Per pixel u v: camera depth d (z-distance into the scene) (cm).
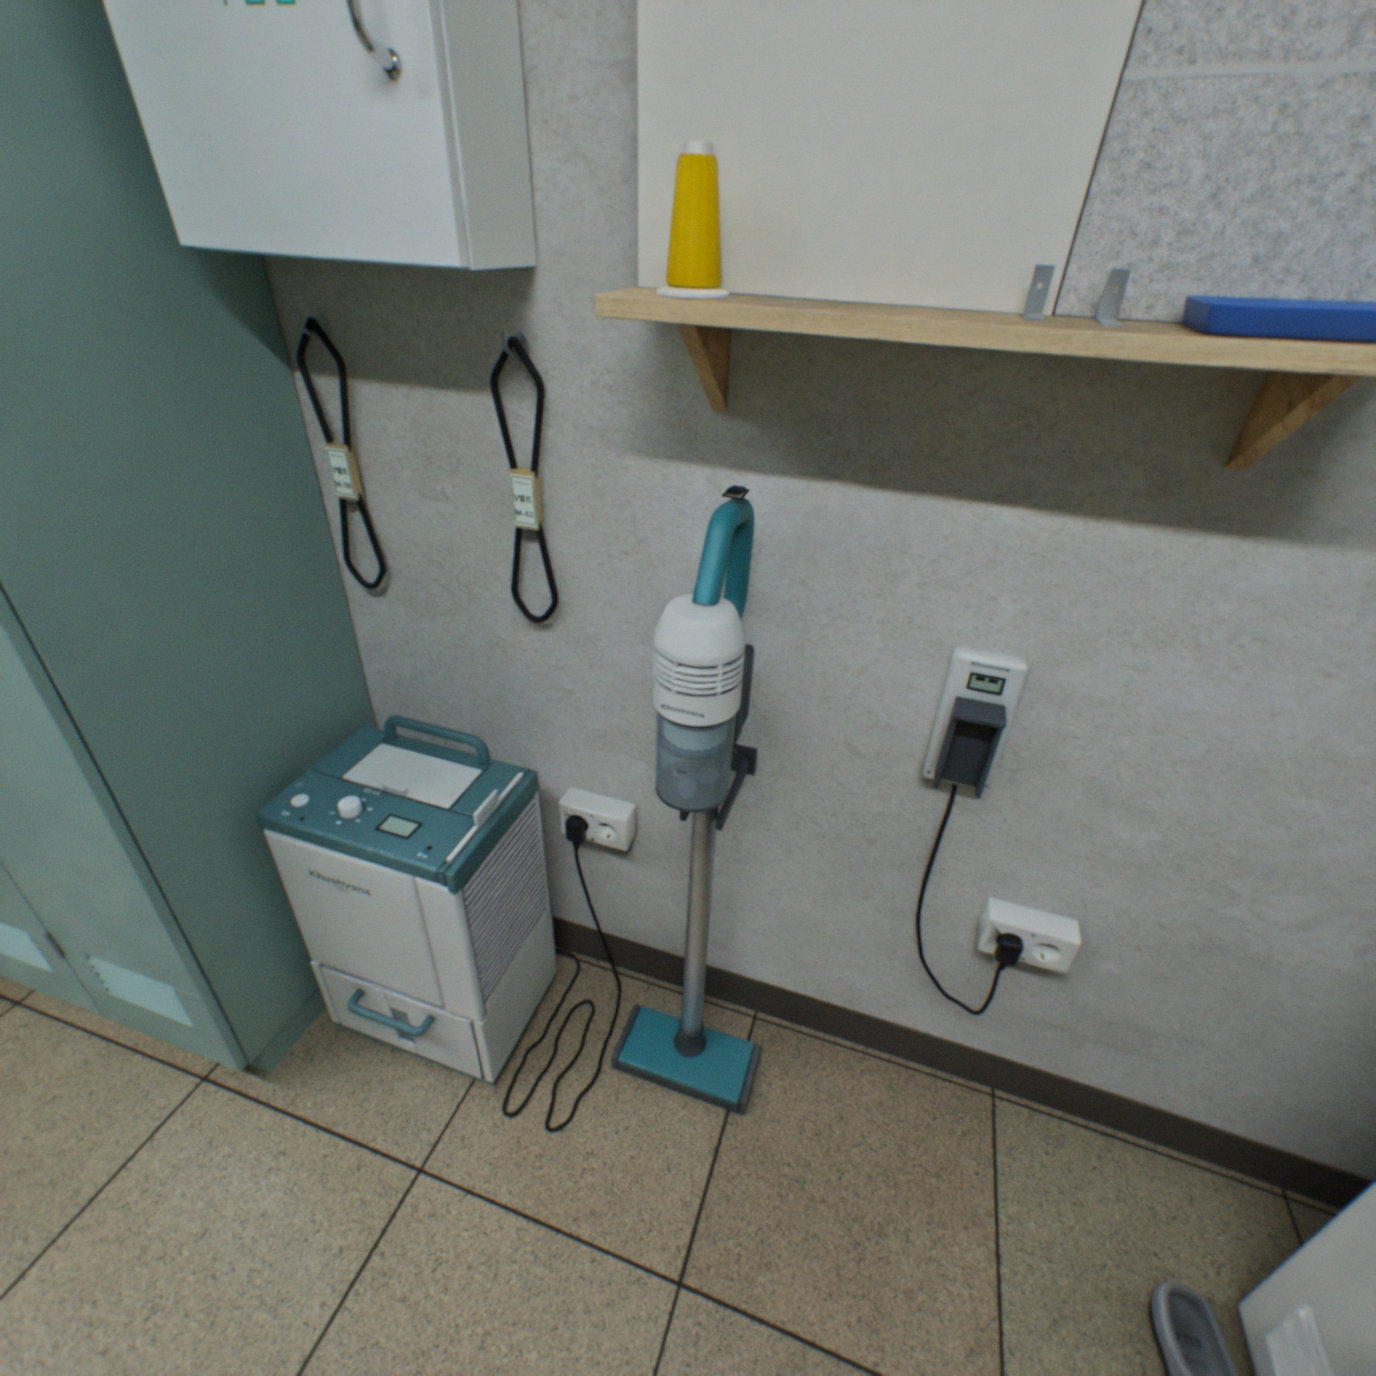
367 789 112.0
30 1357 97.6
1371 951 94.1
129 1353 98.1
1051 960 106.3
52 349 75.4
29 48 69.6
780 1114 125.5
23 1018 136.1
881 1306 104.1
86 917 108.6
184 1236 108.6
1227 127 57.0
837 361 79.5
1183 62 56.0
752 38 63.4
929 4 58.8
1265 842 91.2
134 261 81.0
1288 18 53.4
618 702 114.1
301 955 128.9
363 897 108.6
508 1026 127.2
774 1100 127.4
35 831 99.1
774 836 117.7
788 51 63.0
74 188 74.7
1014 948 104.3
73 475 79.4
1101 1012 113.9
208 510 94.8
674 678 77.1
